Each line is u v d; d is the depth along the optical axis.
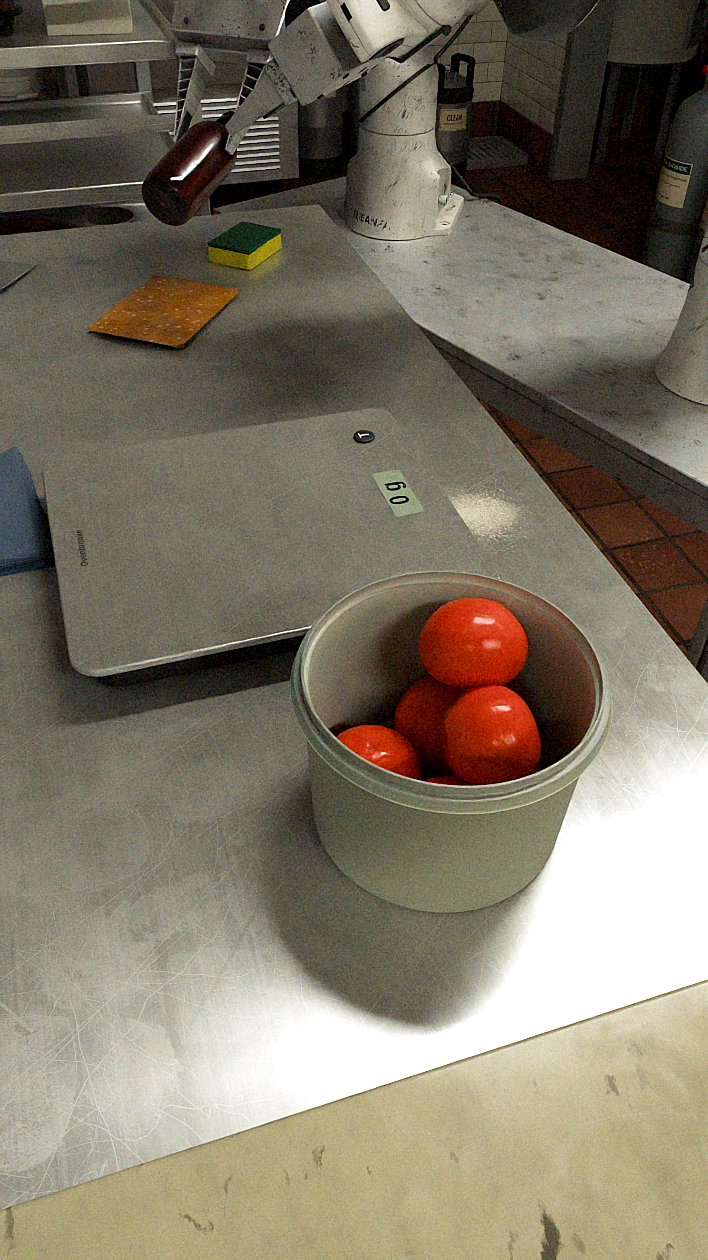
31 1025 0.473
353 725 0.602
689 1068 0.433
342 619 0.536
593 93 3.865
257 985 0.490
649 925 0.519
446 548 0.700
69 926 0.513
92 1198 0.391
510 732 0.496
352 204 1.447
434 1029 0.475
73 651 0.615
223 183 3.601
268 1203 0.390
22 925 0.513
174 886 0.531
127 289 1.096
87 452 0.785
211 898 0.526
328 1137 0.409
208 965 0.498
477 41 4.167
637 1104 0.421
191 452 0.787
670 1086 0.427
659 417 1.069
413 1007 0.483
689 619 2.045
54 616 0.691
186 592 0.659
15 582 0.718
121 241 1.198
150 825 0.561
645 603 2.080
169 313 1.036
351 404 0.916
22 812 0.566
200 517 0.722
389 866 0.498
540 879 0.538
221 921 0.516
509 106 4.297
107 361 0.971
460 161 3.983
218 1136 0.437
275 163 3.611
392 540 0.706
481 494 0.811
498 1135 0.411
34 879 0.533
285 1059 0.463
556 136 3.958
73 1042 0.467
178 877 0.536
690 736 0.618
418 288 1.307
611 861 0.548
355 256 1.176
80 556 0.686
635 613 0.704
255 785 0.583
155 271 1.134
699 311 1.055
